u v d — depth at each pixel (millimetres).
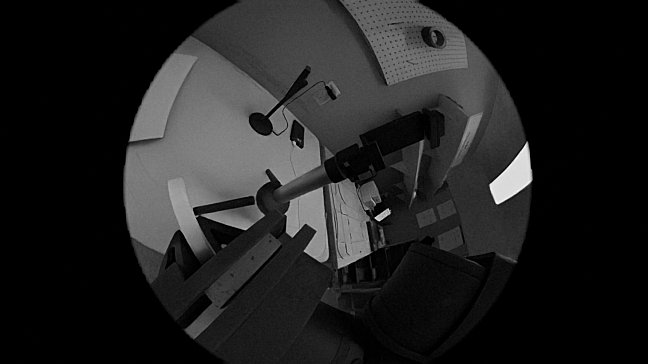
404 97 428
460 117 292
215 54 123
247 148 240
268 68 289
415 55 211
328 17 132
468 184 899
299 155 428
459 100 330
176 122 81
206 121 147
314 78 366
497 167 382
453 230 1003
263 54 230
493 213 466
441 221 1171
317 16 126
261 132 283
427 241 1101
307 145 509
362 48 249
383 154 109
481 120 363
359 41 223
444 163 653
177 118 82
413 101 439
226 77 189
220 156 174
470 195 862
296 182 129
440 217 1196
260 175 255
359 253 583
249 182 223
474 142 610
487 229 515
